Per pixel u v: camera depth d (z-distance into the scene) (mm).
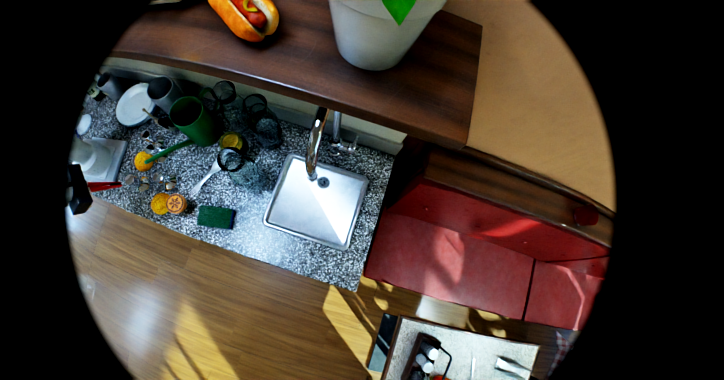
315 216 810
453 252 1264
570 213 742
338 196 828
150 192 793
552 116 491
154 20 311
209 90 744
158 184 800
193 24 311
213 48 304
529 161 692
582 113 438
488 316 1645
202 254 1613
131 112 826
